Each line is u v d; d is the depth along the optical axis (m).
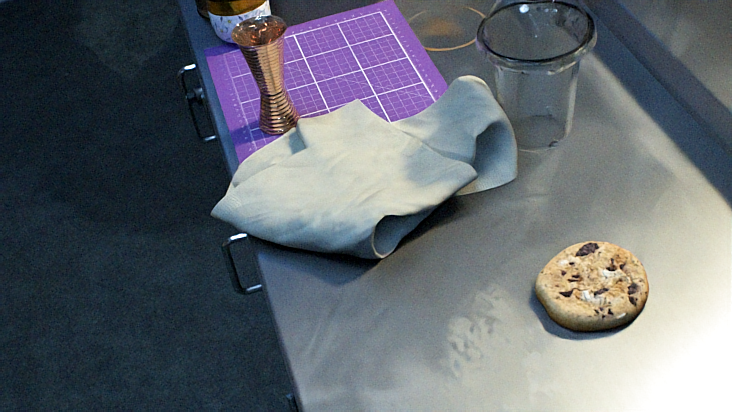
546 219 0.846
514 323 0.767
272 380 1.802
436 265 0.824
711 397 0.694
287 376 1.804
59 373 1.888
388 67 1.039
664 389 0.704
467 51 1.046
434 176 0.874
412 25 1.098
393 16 1.110
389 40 1.076
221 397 1.790
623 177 0.870
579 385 0.717
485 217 0.858
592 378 0.720
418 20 1.103
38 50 2.778
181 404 1.792
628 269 0.772
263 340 1.876
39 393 1.858
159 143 2.381
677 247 0.801
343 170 0.897
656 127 0.913
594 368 0.726
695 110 0.894
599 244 0.795
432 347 0.761
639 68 0.982
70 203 2.260
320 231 0.835
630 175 0.871
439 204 0.850
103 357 1.902
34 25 2.885
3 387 1.882
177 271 2.047
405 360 0.756
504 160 0.889
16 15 2.943
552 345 0.747
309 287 0.826
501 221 0.852
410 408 0.723
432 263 0.827
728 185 0.845
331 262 0.844
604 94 0.960
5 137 2.489
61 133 2.468
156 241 2.124
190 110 1.620
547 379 0.724
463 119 0.908
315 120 0.975
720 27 0.929
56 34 2.829
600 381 0.717
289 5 1.167
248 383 1.805
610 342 0.741
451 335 0.767
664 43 0.924
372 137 0.945
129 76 2.616
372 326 0.785
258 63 0.927
